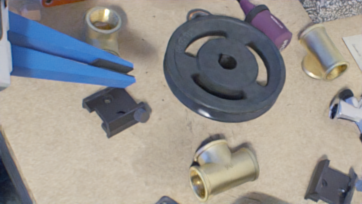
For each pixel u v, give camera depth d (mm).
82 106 583
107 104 582
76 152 555
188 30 633
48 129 560
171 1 699
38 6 615
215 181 548
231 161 563
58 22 632
